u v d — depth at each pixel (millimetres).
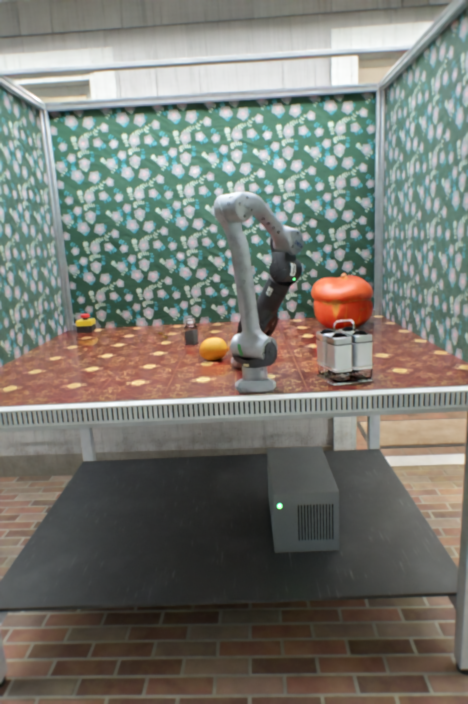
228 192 2230
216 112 2157
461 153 1422
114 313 2360
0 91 1797
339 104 2143
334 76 2329
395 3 2265
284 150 2188
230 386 1342
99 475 2307
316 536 1663
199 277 2317
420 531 1754
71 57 2349
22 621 1762
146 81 2382
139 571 1621
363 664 1514
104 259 2304
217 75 2365
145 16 2317
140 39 2344
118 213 2257
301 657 1551
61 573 1632
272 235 1314
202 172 2213
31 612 1803
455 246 1491
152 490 2142
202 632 1670
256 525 1843
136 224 2267
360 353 1300
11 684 1510
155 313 2357
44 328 2092
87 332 2266
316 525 1653
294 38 2316
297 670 1505
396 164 2003
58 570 1648
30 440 2821
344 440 2734
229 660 1554
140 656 1586
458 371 1368
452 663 1501
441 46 1523
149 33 2339
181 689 1462
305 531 1658
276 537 1665
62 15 2332
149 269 2311
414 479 2606
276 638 1629
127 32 2343
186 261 2301
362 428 3300
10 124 1865
